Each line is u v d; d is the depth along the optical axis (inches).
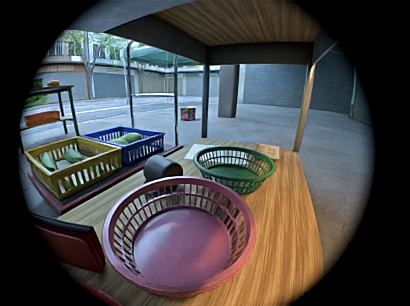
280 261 10.10
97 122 106.70
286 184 19.75
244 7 16.10
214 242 11.69
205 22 21.04
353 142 70.86
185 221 13.71
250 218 10.36
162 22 20.02
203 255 10.64
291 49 26.52
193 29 23.81
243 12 17.38
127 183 19.53
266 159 20.66
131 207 15.40
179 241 11.73
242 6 15.91
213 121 113.51
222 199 16.93
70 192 19.35
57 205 17.46
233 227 13.29
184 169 23.42
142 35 17.67
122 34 15.31
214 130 86.20
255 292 8.23
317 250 10.55
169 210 14.98
